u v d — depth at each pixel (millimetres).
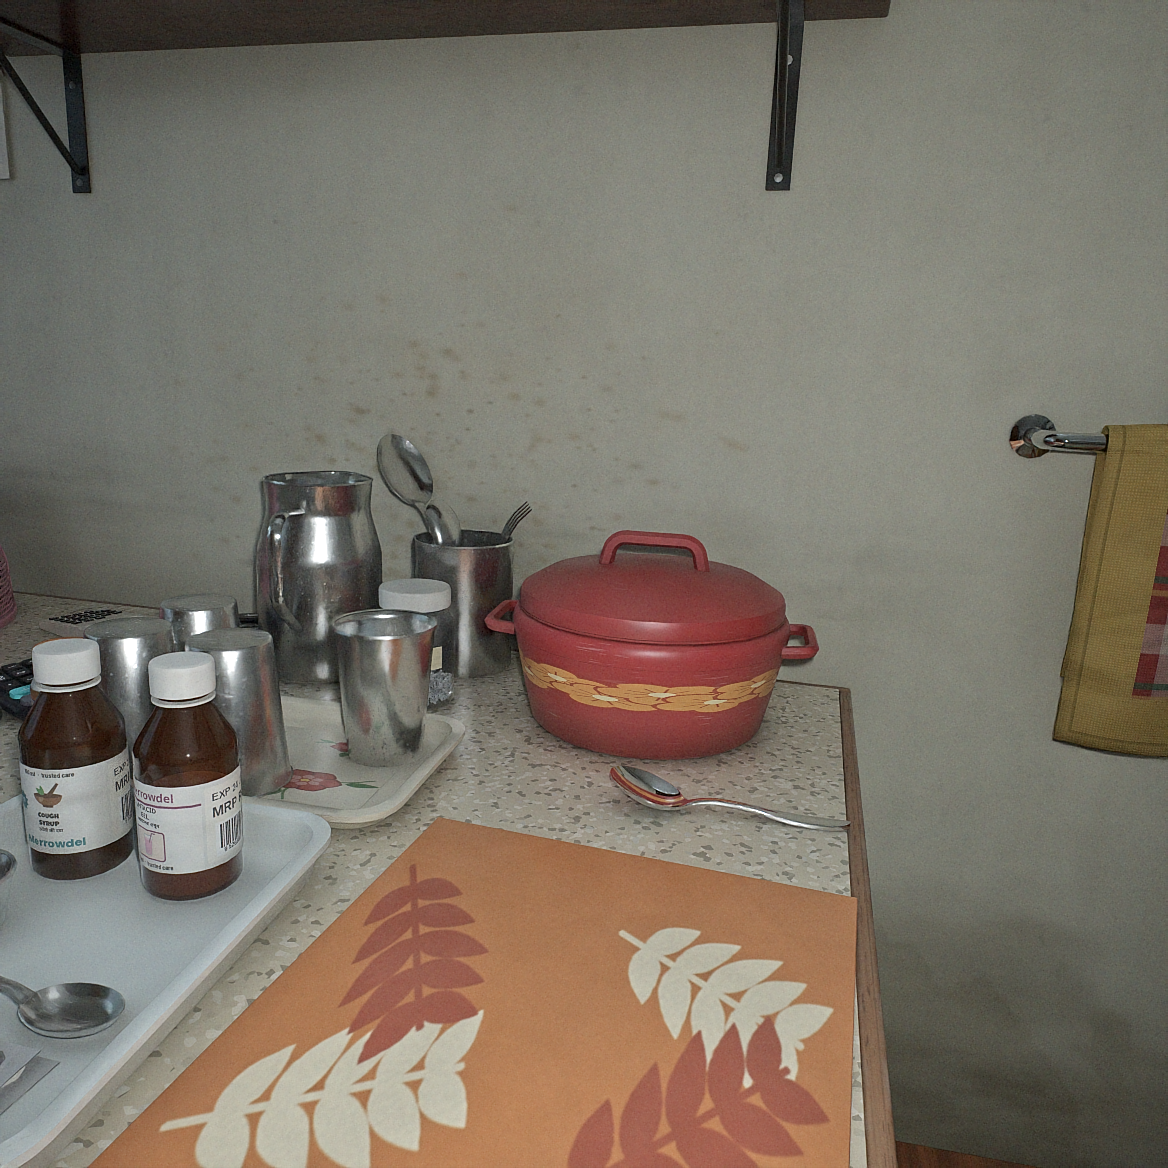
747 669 682
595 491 928
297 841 528
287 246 954
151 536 1069
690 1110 364
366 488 832
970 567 855
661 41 827
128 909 477
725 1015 419
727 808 625
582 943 467
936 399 833
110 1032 390
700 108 830
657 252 865
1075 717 793
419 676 650
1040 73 762
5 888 451
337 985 428
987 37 766
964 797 901
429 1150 340
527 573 964
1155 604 749
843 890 531
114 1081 355
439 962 448
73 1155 335
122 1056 345
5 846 521
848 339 840
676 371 884
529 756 696
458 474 960
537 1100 366
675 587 699
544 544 953
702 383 880
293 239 951
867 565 878
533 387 921
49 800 485
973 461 836
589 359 902
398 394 958
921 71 782
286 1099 361
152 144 967
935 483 848
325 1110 357
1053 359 803
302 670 823
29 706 717
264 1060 381
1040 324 800
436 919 482
